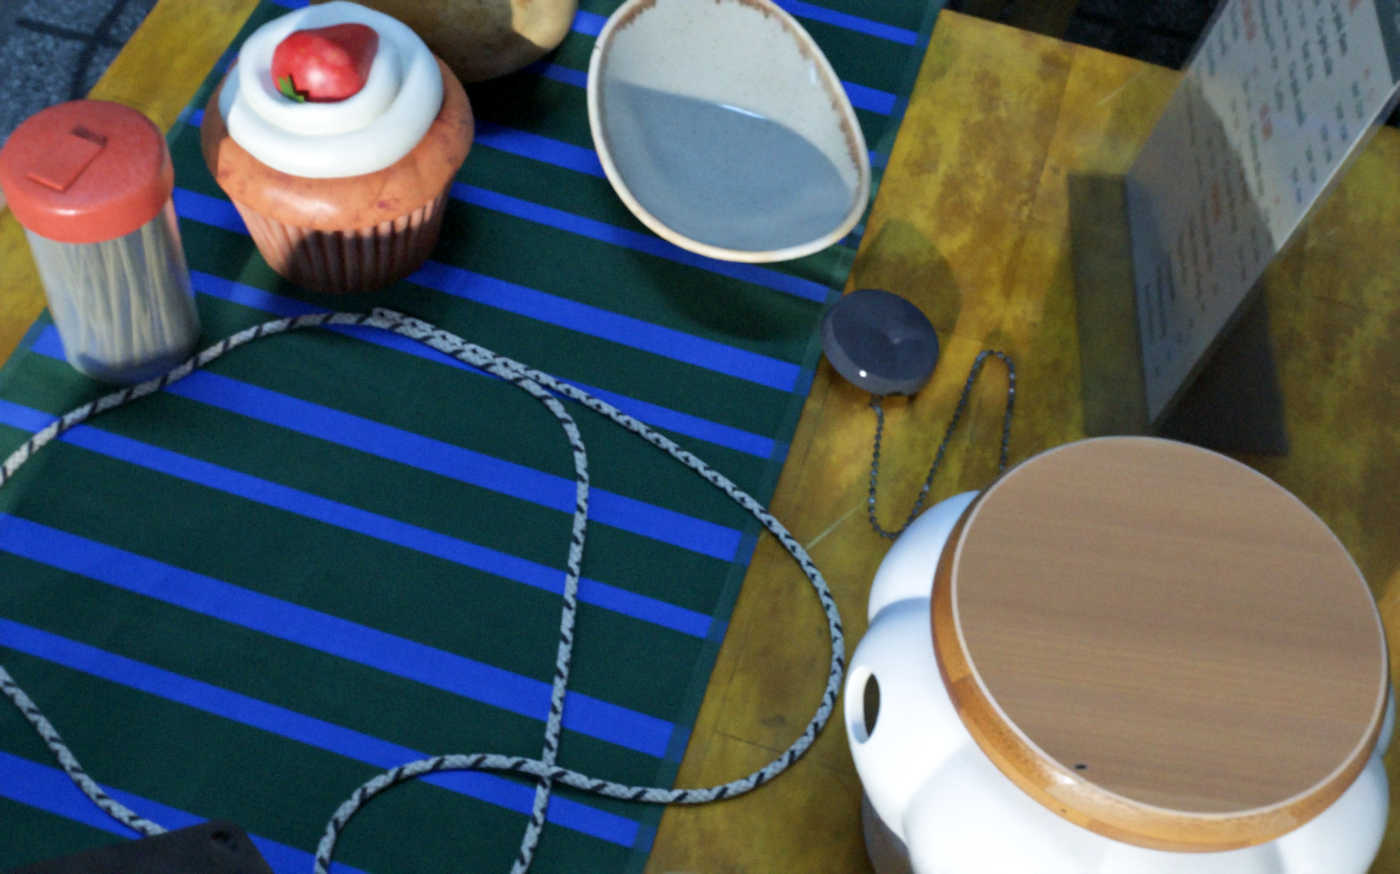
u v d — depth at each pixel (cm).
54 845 42.5
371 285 52.7
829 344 51.8
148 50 58.5
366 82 48.8
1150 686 35.6
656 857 43.5
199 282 52.8
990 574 36.9
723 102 57.8
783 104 57.5
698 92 57.8
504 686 45.8
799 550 48.7
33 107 125.3
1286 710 35.5
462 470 49.6
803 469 50.6
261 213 49.1
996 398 52.7
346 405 50.6
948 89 60.3
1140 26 139.5
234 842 39.5
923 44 61.4
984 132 59.2
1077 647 36.0
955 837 36.3
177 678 45.3
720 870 43.5
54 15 130.9
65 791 43.3
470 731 45.0
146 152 45.7
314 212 48.7
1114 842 35.6
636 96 56.9
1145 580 37.1
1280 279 56.4
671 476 50.0
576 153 57.1
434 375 51.5
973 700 35.4
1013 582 36.8
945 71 60.8
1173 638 36.3
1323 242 57.5
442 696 45.5
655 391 51.8
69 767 43.3
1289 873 36.2
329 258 50.9
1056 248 56.4
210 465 49.1
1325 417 53.2
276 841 42.9
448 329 52.5
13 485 48.2
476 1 53.9
